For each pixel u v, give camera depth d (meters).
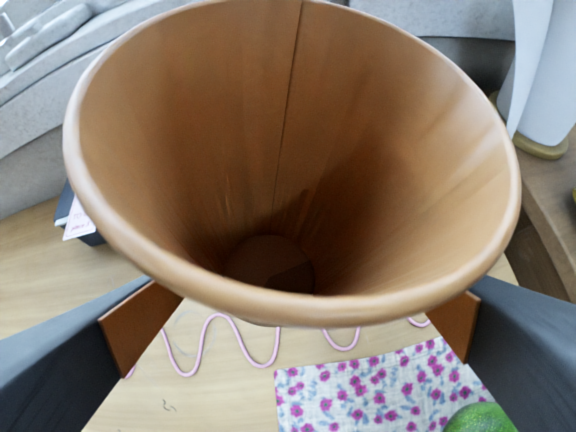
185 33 0.059
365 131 0.095
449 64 0.058
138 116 0.056
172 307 0.081
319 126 0.105
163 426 0.188
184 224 0.094
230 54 0.075
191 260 0.092
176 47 0.060
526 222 0.294
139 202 0.052
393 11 0.235
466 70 0.326
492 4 0.222
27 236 0.328
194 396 0.204
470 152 0.055
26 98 0.208
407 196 0.082
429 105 0.069
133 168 0.054
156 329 0.069
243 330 0.236
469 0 0.220
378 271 0.079
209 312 0.248
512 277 0.226
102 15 0.225
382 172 0.095
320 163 0.120
